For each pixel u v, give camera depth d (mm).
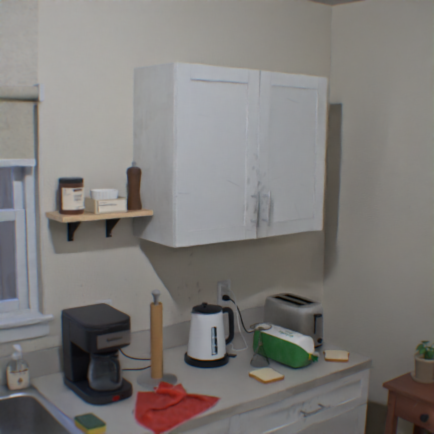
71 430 1836
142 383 2198
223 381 2256
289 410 2245
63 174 2232
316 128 2565
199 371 2348
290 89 2453
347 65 2916
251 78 2314
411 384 2498
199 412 1991
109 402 2029
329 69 3000
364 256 2933
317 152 2581
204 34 2526
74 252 2300
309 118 2538
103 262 2381
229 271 2776
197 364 2379
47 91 2150
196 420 1959
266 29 2724
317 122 2559
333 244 3089
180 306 2635
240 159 2343
